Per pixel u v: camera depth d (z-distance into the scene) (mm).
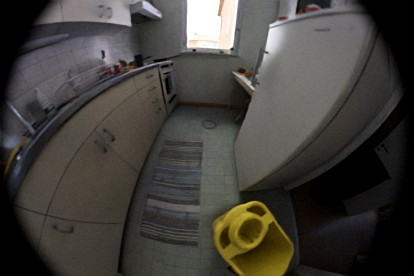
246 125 763
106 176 388
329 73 95
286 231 458
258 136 560
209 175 919
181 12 633
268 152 440
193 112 1677
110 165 433
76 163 199
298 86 228
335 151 261
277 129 378
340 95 82
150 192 738
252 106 650
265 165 451
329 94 114
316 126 173
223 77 1411
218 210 685
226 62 1214
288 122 304
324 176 587
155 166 941
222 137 1287
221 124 1477
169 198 729
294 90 252
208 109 1770
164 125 1408
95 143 326
